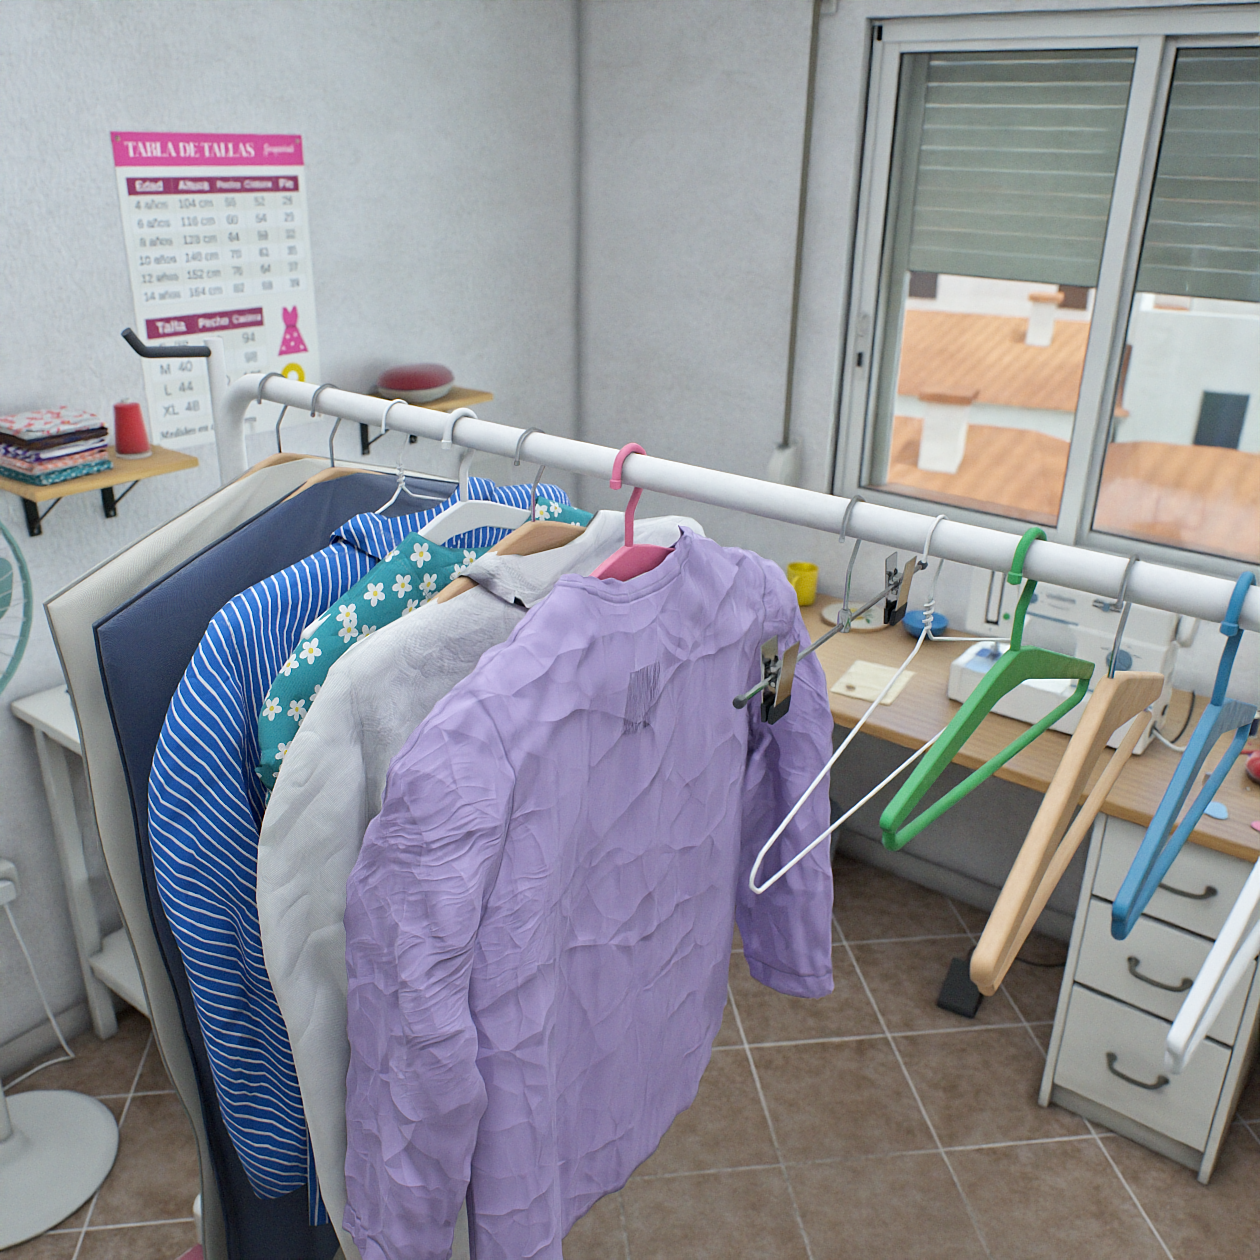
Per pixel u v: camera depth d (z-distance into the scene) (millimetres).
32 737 2287
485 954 841
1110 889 2163
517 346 3086
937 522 747
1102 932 2200
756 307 2901
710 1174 2229
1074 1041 2308
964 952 2850
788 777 1184
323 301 2567
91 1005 2498
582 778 890
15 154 1995
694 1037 1183
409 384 2613
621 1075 1069
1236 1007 2083
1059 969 2798
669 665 954
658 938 1058
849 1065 2497
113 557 1048
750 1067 2486
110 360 2219
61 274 2107
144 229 2206
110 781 1084
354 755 869
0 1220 2076
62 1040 2377
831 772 3188
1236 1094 2244
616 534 1041
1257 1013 2103
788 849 1215
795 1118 2359
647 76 2894
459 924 797
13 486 2008
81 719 1055
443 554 1000
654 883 1017
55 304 2112
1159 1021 2185
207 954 993
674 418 3154
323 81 2429
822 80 2627
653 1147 1161
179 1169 2215
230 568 1032
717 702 1038
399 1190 883
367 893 833
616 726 910
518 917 848
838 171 2668
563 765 861
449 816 791
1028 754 2236
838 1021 2620
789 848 1214
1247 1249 2101
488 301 2961
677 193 2941
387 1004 851
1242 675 2459
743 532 3128
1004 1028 2609
